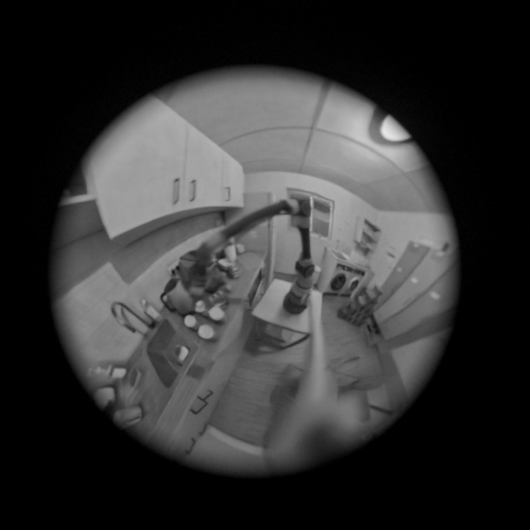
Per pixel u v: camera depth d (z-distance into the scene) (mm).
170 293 290
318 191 814
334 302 1268
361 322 483
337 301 1260
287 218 1495
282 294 621
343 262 963
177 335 360
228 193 511
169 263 454
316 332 96
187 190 196
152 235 239
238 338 574
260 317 487
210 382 139
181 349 247
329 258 1278
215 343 295
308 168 442
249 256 993
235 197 624
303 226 222
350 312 715
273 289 666
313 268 328
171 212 186
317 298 545
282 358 692
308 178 706
